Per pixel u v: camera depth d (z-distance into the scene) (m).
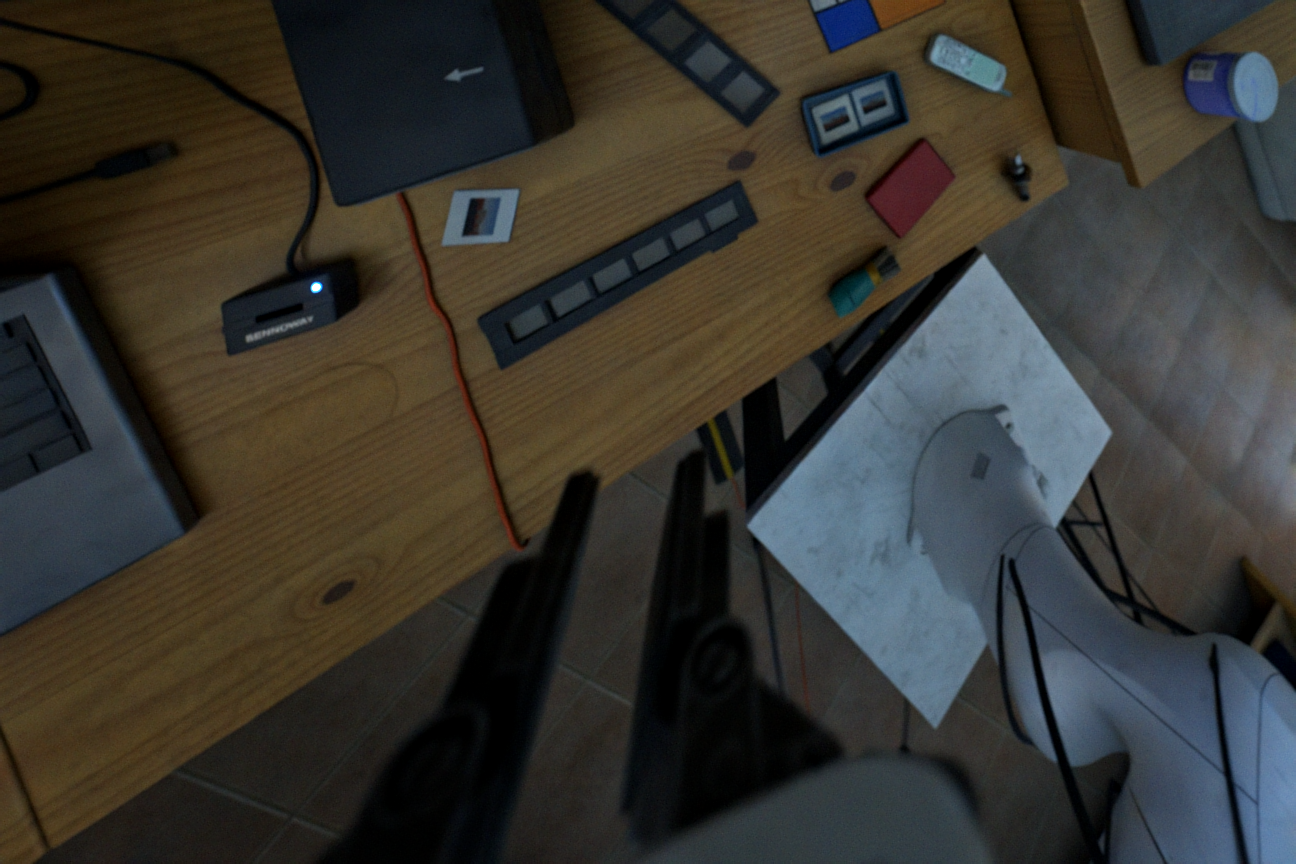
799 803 0.055
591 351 0.456
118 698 0.324
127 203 0.350
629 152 0.488
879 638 0.525
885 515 0.543
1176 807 0.293
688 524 0.097
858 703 1.162
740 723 0.070
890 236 0.596
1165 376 1.716
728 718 0.071
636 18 0.503
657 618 0.081
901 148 0.616
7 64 0.334
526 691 0.073
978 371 0.614
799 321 0.539
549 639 0.076
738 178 0.529
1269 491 1.876
